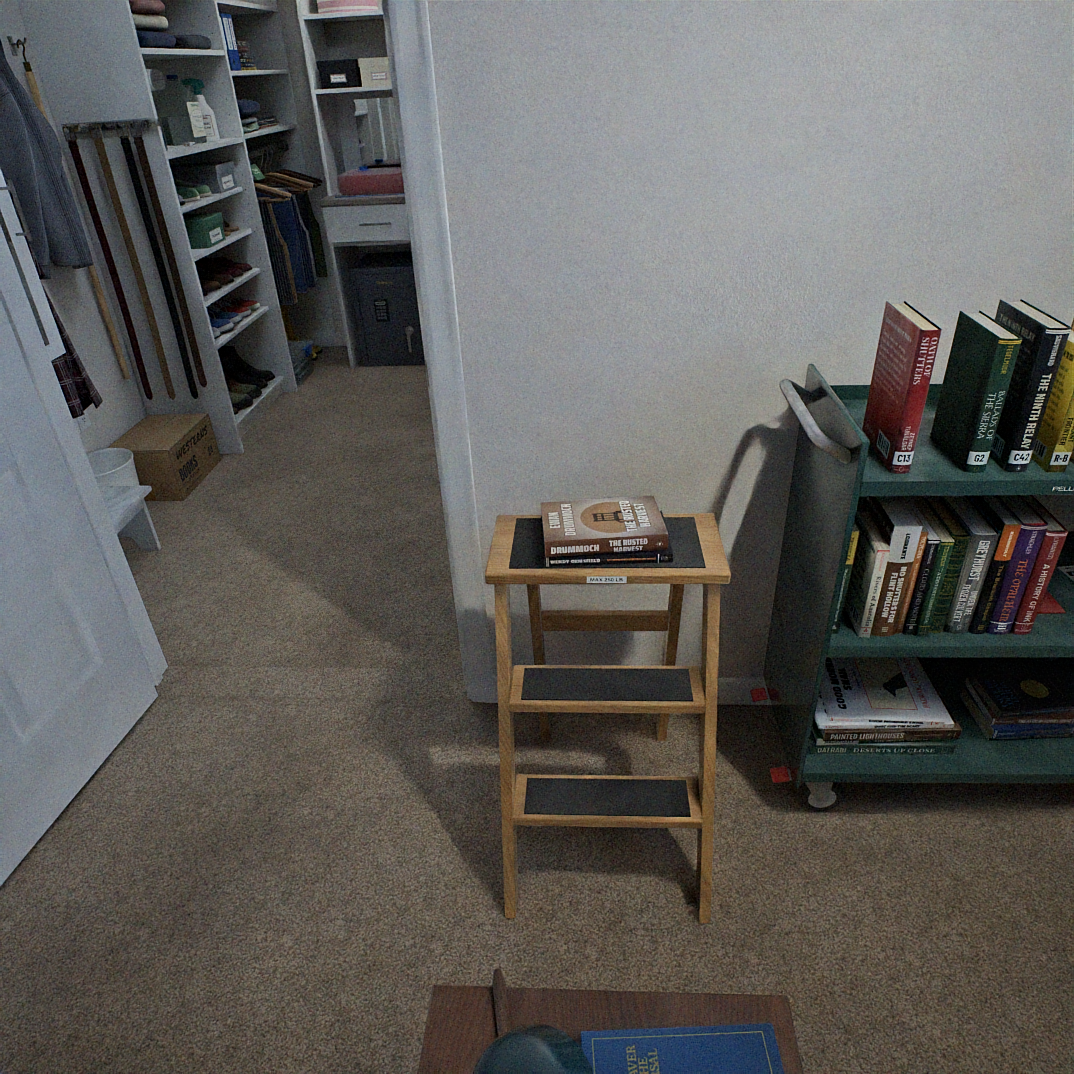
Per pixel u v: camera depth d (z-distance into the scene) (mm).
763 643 1909
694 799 1485
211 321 3487
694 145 1336
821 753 1625
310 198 4337
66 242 2659
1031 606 1375
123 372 3181
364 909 1555
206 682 2167
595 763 1858
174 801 1809
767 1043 766
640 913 1523
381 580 2566
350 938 1503
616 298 1484
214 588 2567
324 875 1626
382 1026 1359
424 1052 801
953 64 1247
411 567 2625
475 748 1916
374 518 2923
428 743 1937
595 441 1647
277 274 3902
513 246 1444
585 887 1578
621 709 1414
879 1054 1281
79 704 1820
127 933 1527
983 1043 1286
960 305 1452
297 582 2577
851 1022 1328
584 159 1358
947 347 1495
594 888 1575
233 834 1724
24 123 2481
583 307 1497
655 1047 768
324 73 3754
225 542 2820
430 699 2072
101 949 1499
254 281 3828
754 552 1771
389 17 1260
